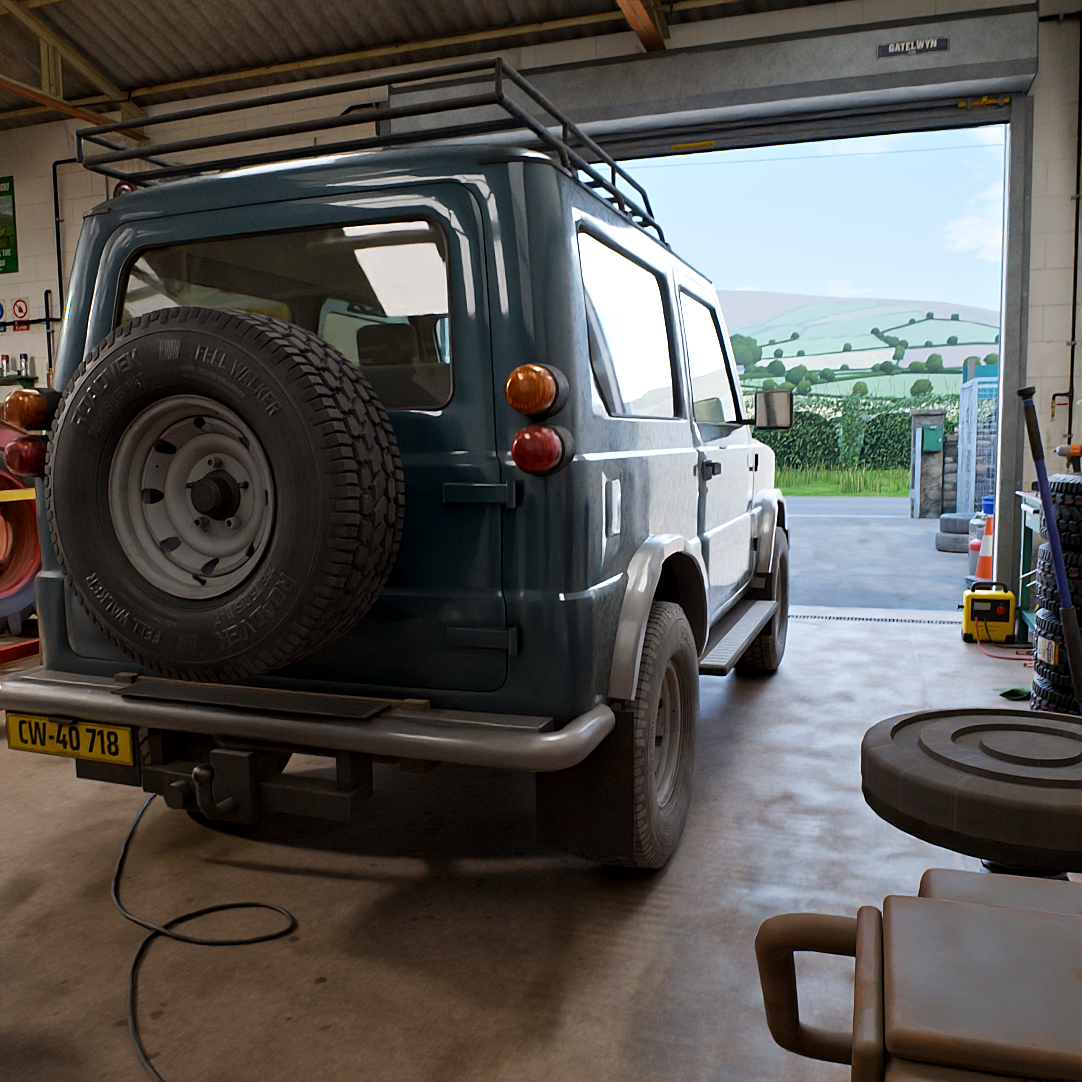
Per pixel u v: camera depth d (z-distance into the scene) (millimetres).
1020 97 6039
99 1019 2088
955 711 413
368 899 2642
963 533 10041
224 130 7940
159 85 7774
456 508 2187
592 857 2689
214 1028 2056
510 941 2409
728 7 6555
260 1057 1956
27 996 2176
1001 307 6391
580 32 6946
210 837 3072
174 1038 2020
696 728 3084
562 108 6582
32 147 8575
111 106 8260
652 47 6534
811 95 6123
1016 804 313
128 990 2202
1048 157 6095
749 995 2154
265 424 1870
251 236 2415
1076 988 164
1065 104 6030
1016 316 6188
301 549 1870
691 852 2914
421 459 2211
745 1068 1901
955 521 10073
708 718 4305
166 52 7451
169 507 2103
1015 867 360
